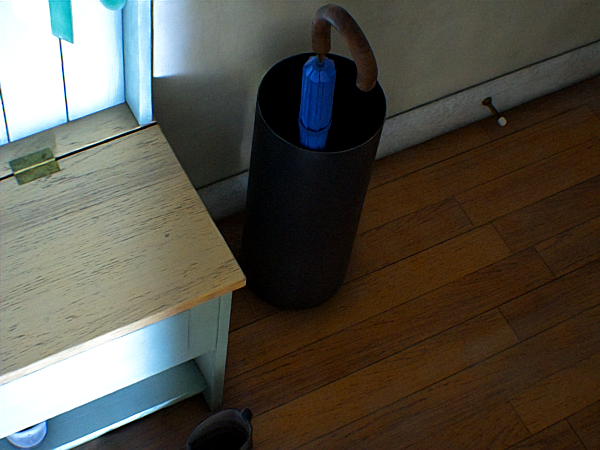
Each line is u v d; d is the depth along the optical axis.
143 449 1.935
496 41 2.207
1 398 1.563
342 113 1.923
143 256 1.597
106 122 1.718
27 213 1.618
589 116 2.432
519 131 2.390
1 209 1.618
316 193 1.797
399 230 2.227
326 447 1.968
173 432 1.958
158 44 1.728
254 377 2.029
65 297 1.550
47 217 1.617
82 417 1.879
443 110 2.292
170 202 1.650
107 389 1.712
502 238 2.238
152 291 1.568
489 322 2.132
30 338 1.512
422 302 2.143
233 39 1.807
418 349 2.088
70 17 1.271
